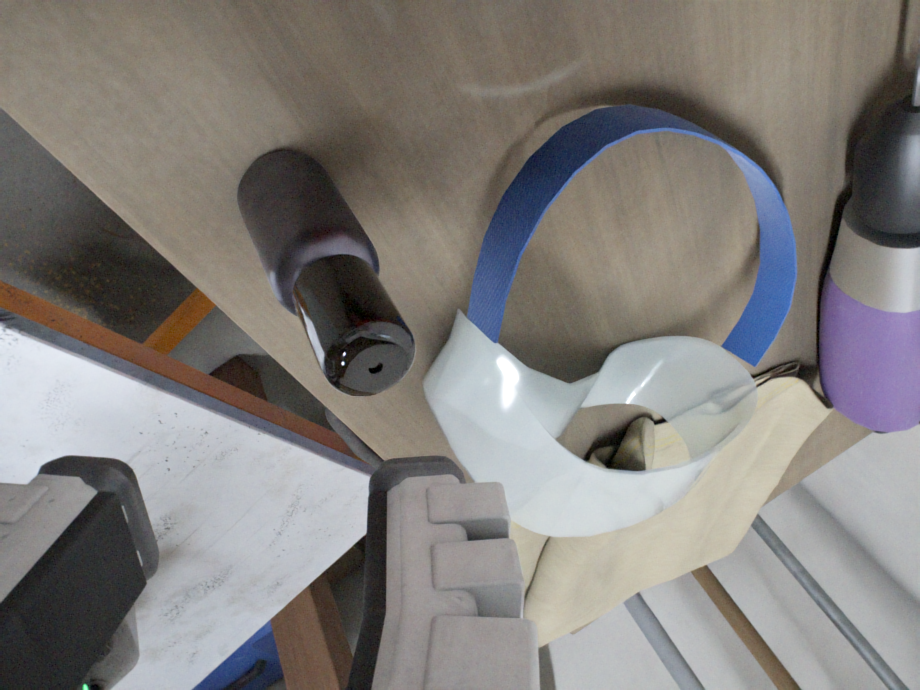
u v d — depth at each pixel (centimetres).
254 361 126.5
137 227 19.5
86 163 17.8
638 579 53.7
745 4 23.8
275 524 54.0
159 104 17.6
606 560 48.1
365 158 21.1
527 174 22.1
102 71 16.6
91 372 38.2
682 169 27.7
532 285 28.1
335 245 16.6
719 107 26.4
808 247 35.5
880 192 28.7
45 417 38.8
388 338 14.7
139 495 10.1
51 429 39.4
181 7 16.5
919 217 28.9
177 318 90.8
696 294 33.7
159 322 112.7
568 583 42.4
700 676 115.8
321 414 143.3
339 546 59.9
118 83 16.9
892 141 27.4
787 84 27.2
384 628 7.5
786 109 28.1
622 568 50.8
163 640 57.3
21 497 9.1
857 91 29.3
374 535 8.7
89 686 45.5
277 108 19.0
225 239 20.8
